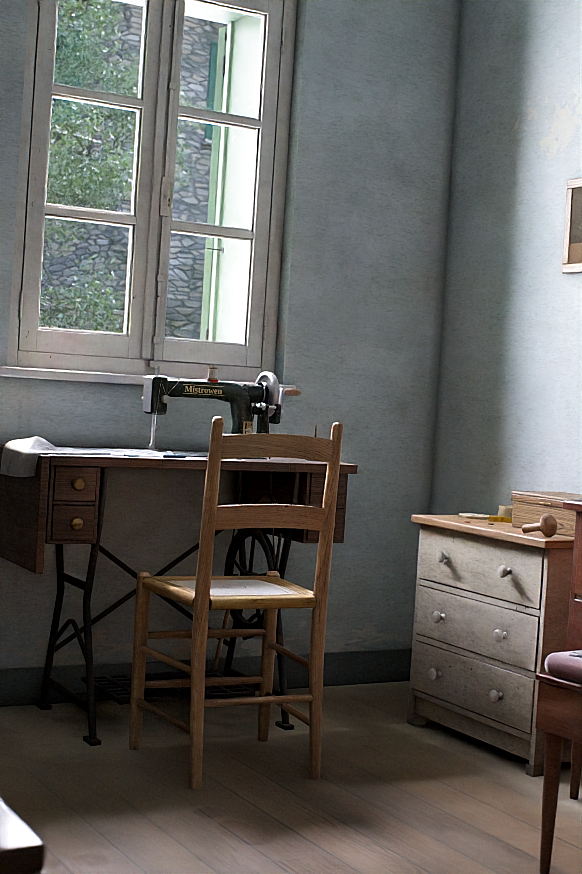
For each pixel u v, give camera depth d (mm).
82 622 3913
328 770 3366
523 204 4137
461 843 2863
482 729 3615
